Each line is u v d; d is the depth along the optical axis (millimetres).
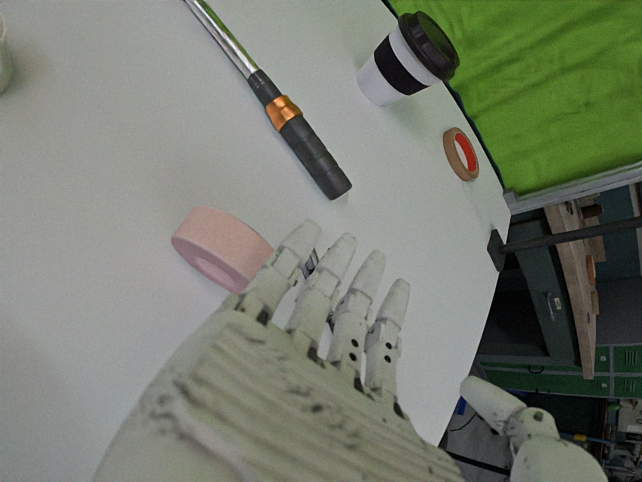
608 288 1119
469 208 448
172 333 176
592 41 296
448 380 337
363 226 292
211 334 54
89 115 161
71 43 153
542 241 399
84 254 151
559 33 327
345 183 246
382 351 114
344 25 356
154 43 196
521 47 381
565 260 632
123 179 173
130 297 164
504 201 572
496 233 476
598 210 919
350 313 119
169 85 200
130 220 172
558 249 631
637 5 216
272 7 282
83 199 155
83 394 134
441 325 343
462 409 1562
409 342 303
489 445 1802
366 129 327
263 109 249
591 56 309
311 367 68
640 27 227
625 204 900
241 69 229
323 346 240
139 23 189
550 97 408
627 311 948
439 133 439
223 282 181
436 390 319
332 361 95
